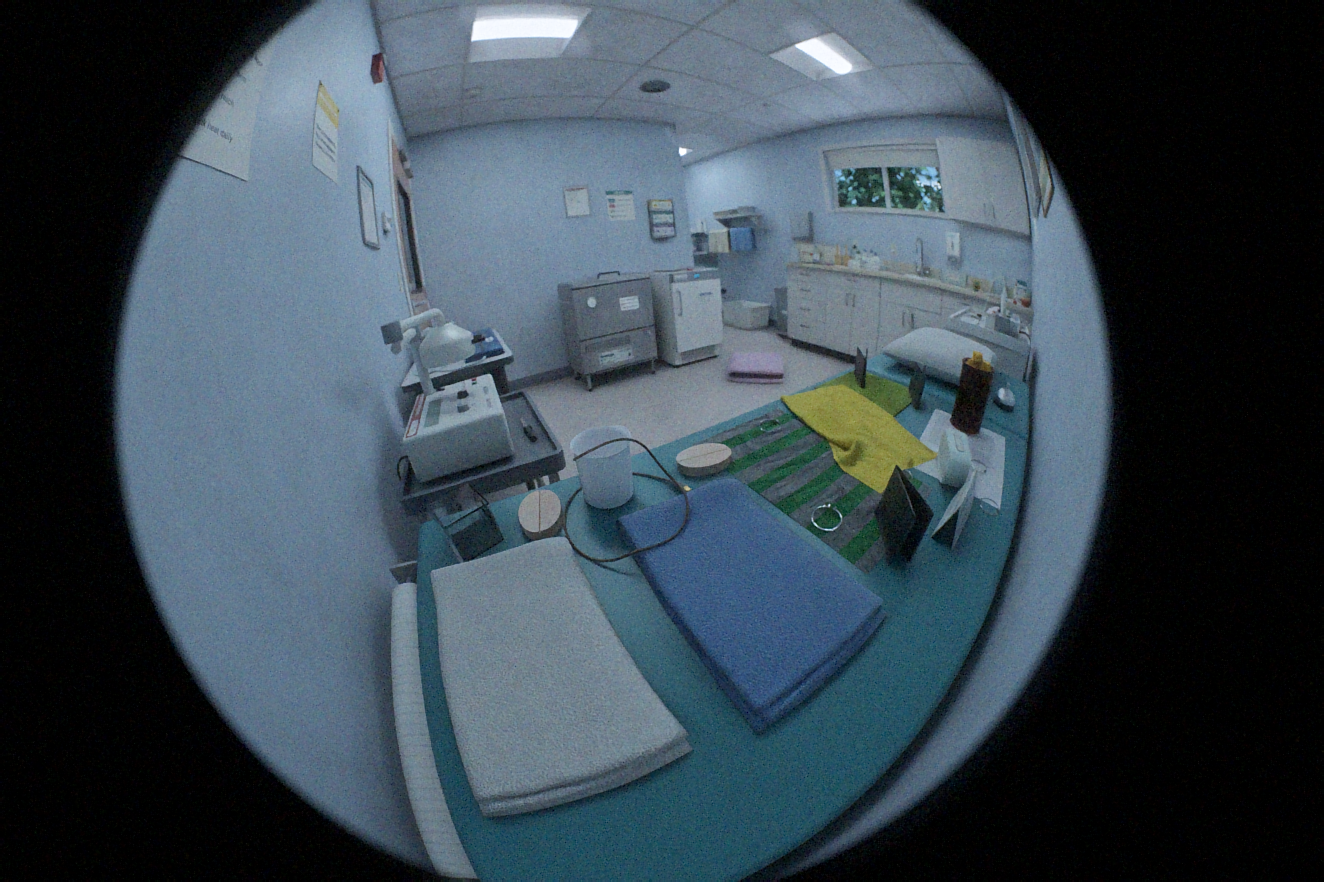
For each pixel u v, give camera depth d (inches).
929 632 8.23
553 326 123.14
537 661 11.34
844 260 102.52
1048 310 16.53
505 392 50.86
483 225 100.91
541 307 119.02
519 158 96.78
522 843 3.87
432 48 36.78
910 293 76.43
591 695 9.78
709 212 182.12
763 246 155.38
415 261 86.89
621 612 14.22
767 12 31.64
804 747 6.40
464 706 8.99
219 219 6.69
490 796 5.40
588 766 6.94
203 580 4.11
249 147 7.15
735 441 26.31
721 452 23.81
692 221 199.13
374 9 16.25
